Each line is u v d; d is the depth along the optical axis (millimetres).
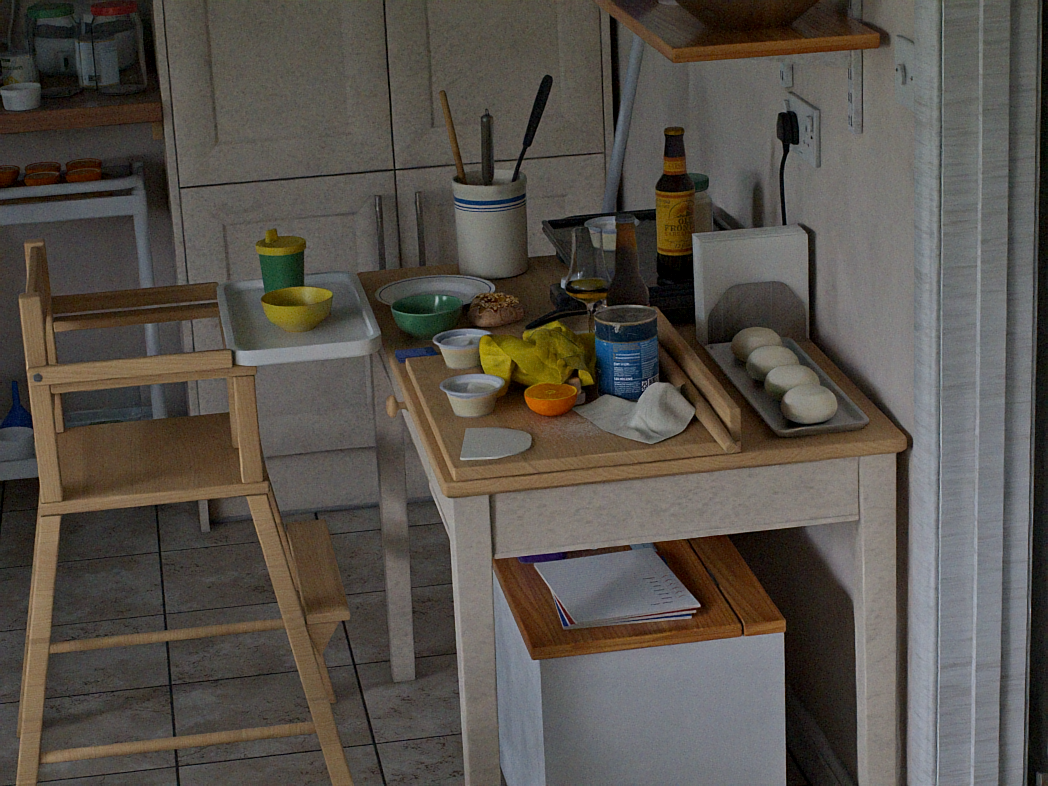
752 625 3400
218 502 5125
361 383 5054
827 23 3250
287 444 5060
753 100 3913
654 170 4719
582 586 3518
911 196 3155
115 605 4734
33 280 3676
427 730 4151
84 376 3595
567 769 3430
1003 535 3186
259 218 4908
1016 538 3190
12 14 5251
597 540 3224
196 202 4876
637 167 4877
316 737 4144
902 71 3095
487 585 3208
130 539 5067
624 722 3423
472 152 4941
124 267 5491
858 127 3333
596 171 4997
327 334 3733
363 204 4935
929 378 3120
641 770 3450
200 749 4120
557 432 3261
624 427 3263
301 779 3998
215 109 4832
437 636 4524
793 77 3662
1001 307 3076
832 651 3757
